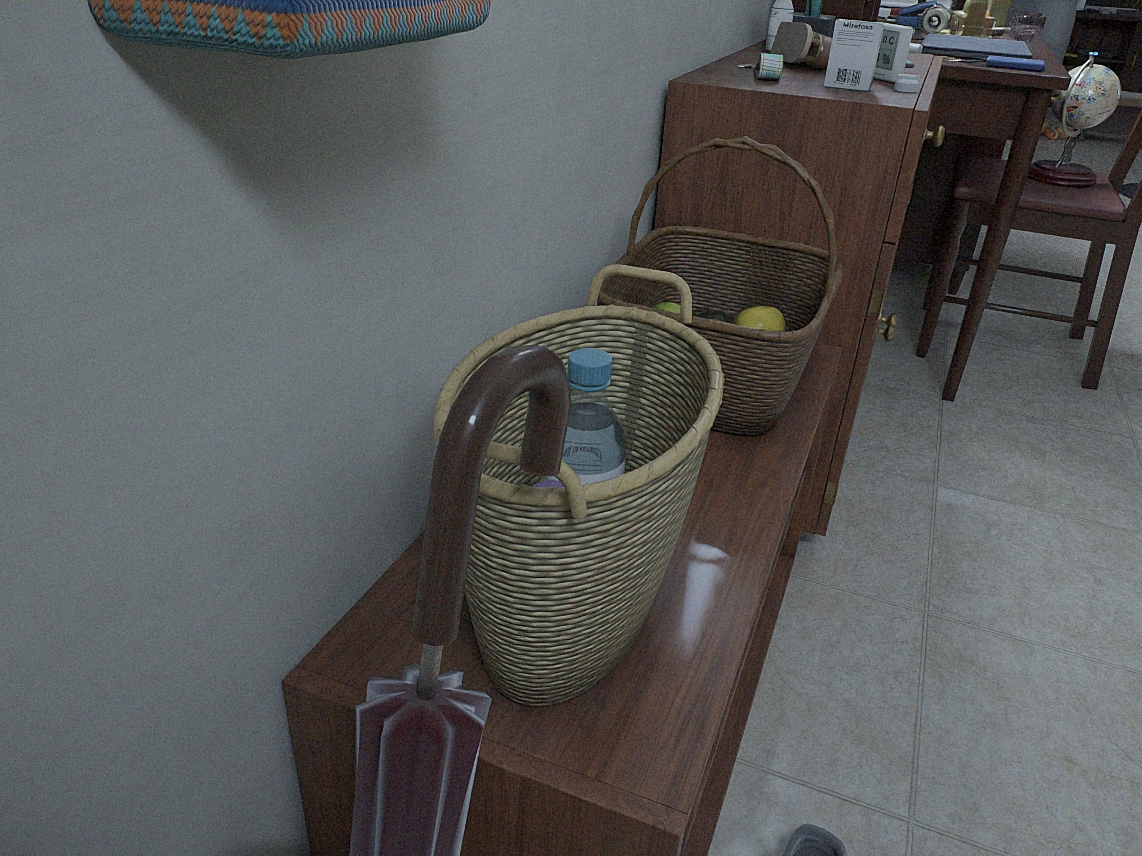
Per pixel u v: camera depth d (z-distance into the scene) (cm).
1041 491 178.7
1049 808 112.5
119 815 55.4
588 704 66.1
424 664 42.2
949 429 199.8
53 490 45.1
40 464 44.1
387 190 67.4
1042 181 218.2
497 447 49.7
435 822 42.1
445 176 75.2
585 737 63.4
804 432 104.3
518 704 65.8
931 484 178.9
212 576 58.5
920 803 112.2
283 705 70.4
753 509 89.7
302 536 67.4
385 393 74.2
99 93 42.4
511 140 85.5
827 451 141.9
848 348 132.7
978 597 148.5
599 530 54.9
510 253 91.4
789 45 144.0
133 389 48.5
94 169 43.1
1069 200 204.2
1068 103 209.2
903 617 143.1
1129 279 299.8
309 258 60.4
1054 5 558.7
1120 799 114.3
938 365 230.1
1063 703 128.4
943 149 258.4
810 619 141.5
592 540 55.1
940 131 145.6
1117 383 226.0
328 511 70.1
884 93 124.8
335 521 71.4
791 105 120.2
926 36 209.4
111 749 53.4
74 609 48.2
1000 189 186.5
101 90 42.4
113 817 54.9
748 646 100.4
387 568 81.9
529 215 93.8
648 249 119.8
